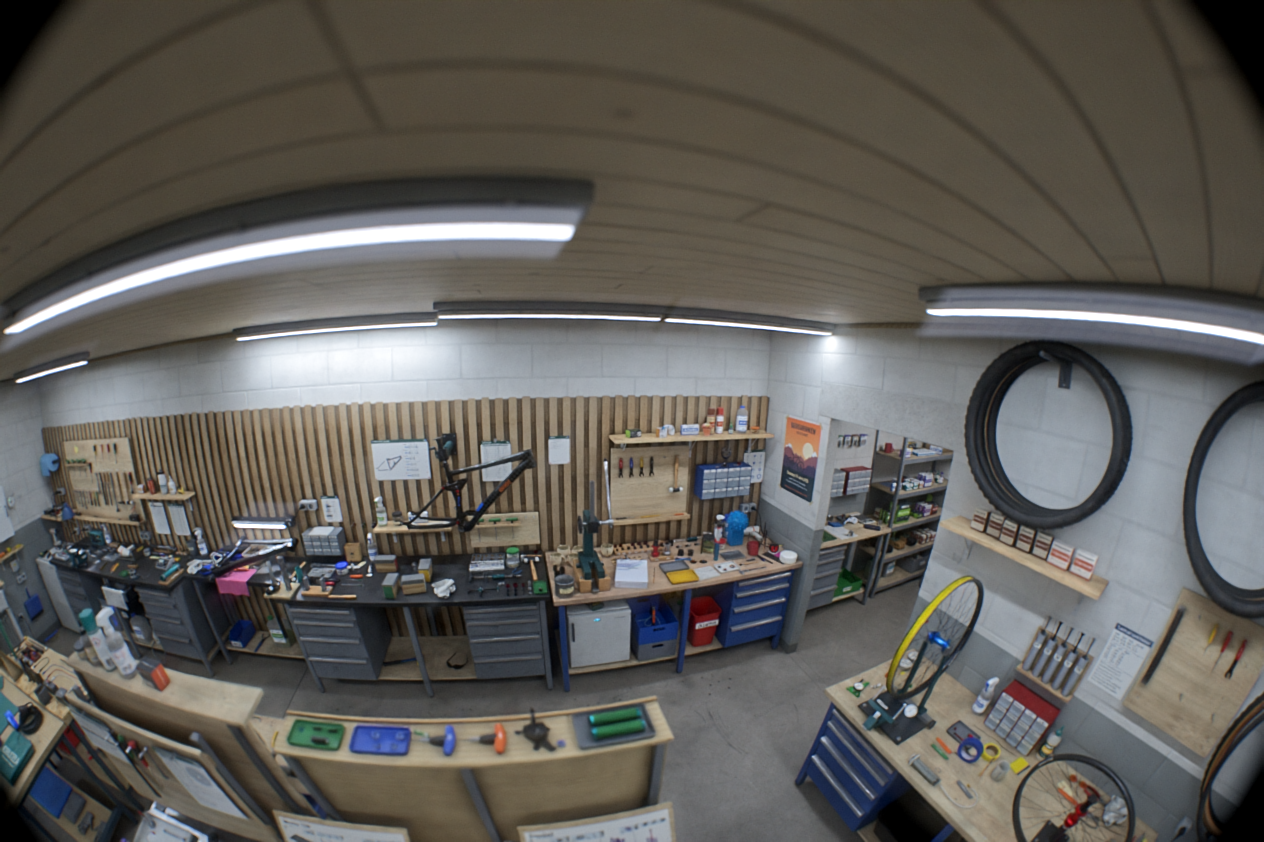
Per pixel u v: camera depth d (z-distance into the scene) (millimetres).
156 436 2041
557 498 3056
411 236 533
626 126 376
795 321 2442
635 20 205
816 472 2815
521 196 512
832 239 732
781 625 3096
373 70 225
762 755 2083
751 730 2306
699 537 3370
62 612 1272
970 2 103
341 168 392
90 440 1711
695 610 3184
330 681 2380
